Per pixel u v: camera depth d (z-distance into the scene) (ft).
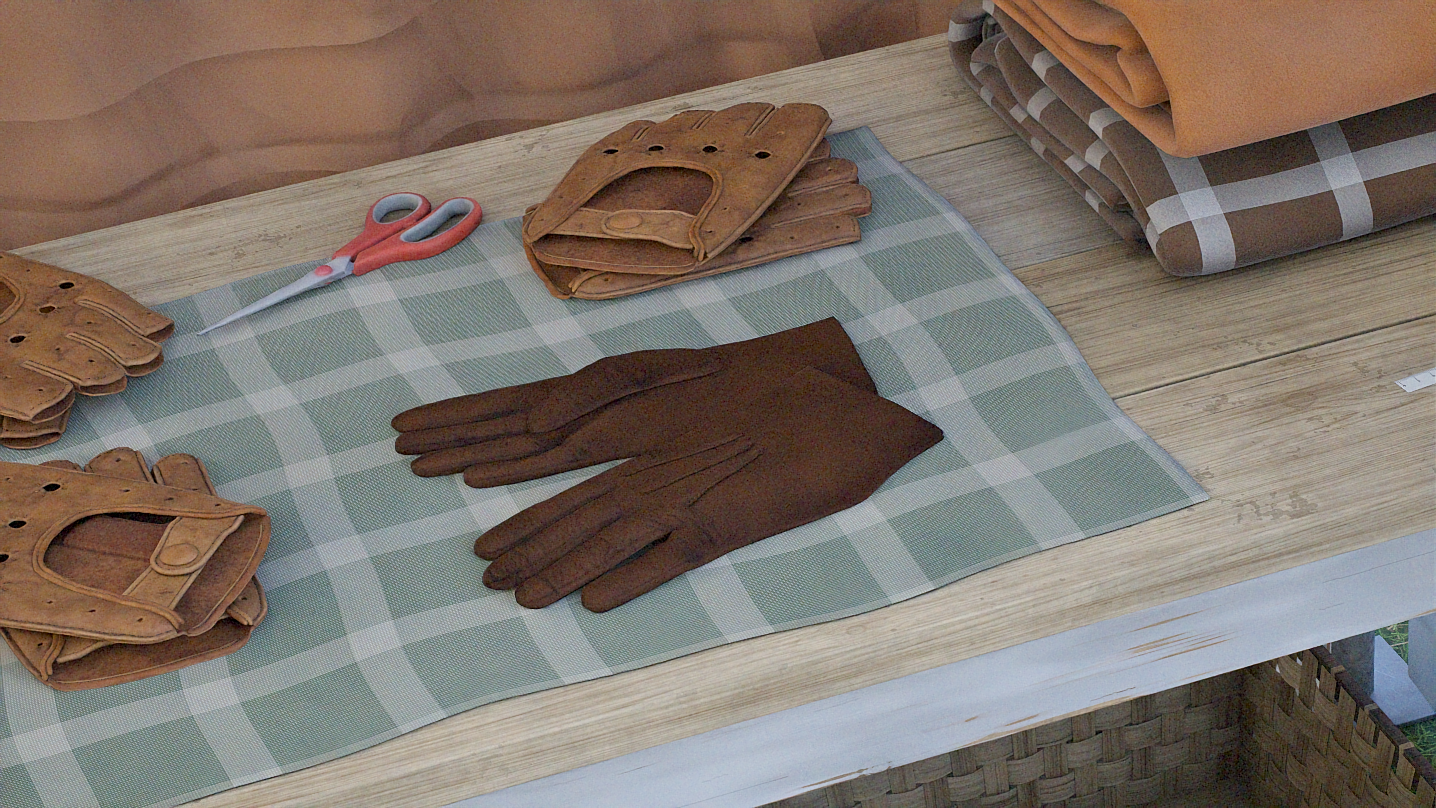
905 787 8.154
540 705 5.900
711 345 6.853
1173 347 6.713
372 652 6.062
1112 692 6.398
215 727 5.913
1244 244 6.865
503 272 7.170
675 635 6.028
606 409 6.607
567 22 7.758
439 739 5.842
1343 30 6.779
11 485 6.434
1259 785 8.331
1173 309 6.833
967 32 7.700
